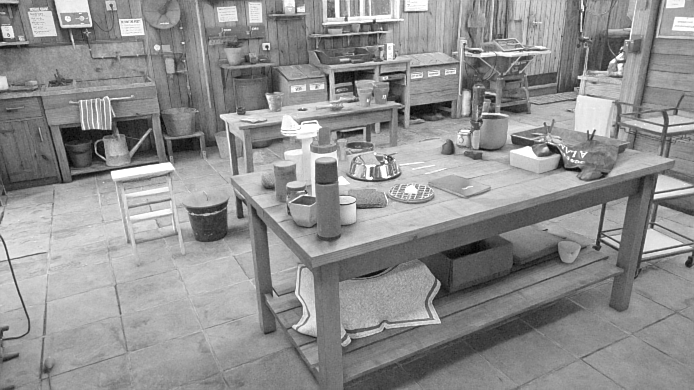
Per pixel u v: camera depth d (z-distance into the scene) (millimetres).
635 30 3630
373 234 1641
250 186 2118
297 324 2123
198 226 3406
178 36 5323
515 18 7400
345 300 1994
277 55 5878
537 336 2384
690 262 2918
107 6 4913
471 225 1889
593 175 2054
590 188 2041
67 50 4884
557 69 8133
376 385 2114
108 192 4482
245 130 3217
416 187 1997
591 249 2672
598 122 4135
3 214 4053
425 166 2289
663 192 2674
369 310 2069
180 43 5352
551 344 2326
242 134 3247
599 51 8169
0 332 2211
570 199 2119
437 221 1721
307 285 2137
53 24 4781
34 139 4534
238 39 5600
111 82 5116
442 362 2233
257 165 5088
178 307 2714
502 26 7301
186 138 5679
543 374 2145
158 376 2211
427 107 7113
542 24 7679
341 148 2417
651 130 2605
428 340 2001
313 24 5970
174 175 4867
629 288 2512
